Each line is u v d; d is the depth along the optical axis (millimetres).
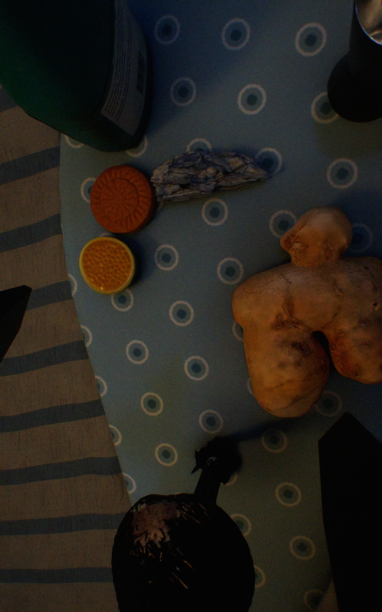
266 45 231
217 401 269
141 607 139
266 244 246
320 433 254
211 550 149
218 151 246
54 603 768
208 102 243
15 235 677
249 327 226
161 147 255
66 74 169
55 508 737
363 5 167
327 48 223
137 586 144
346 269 205
